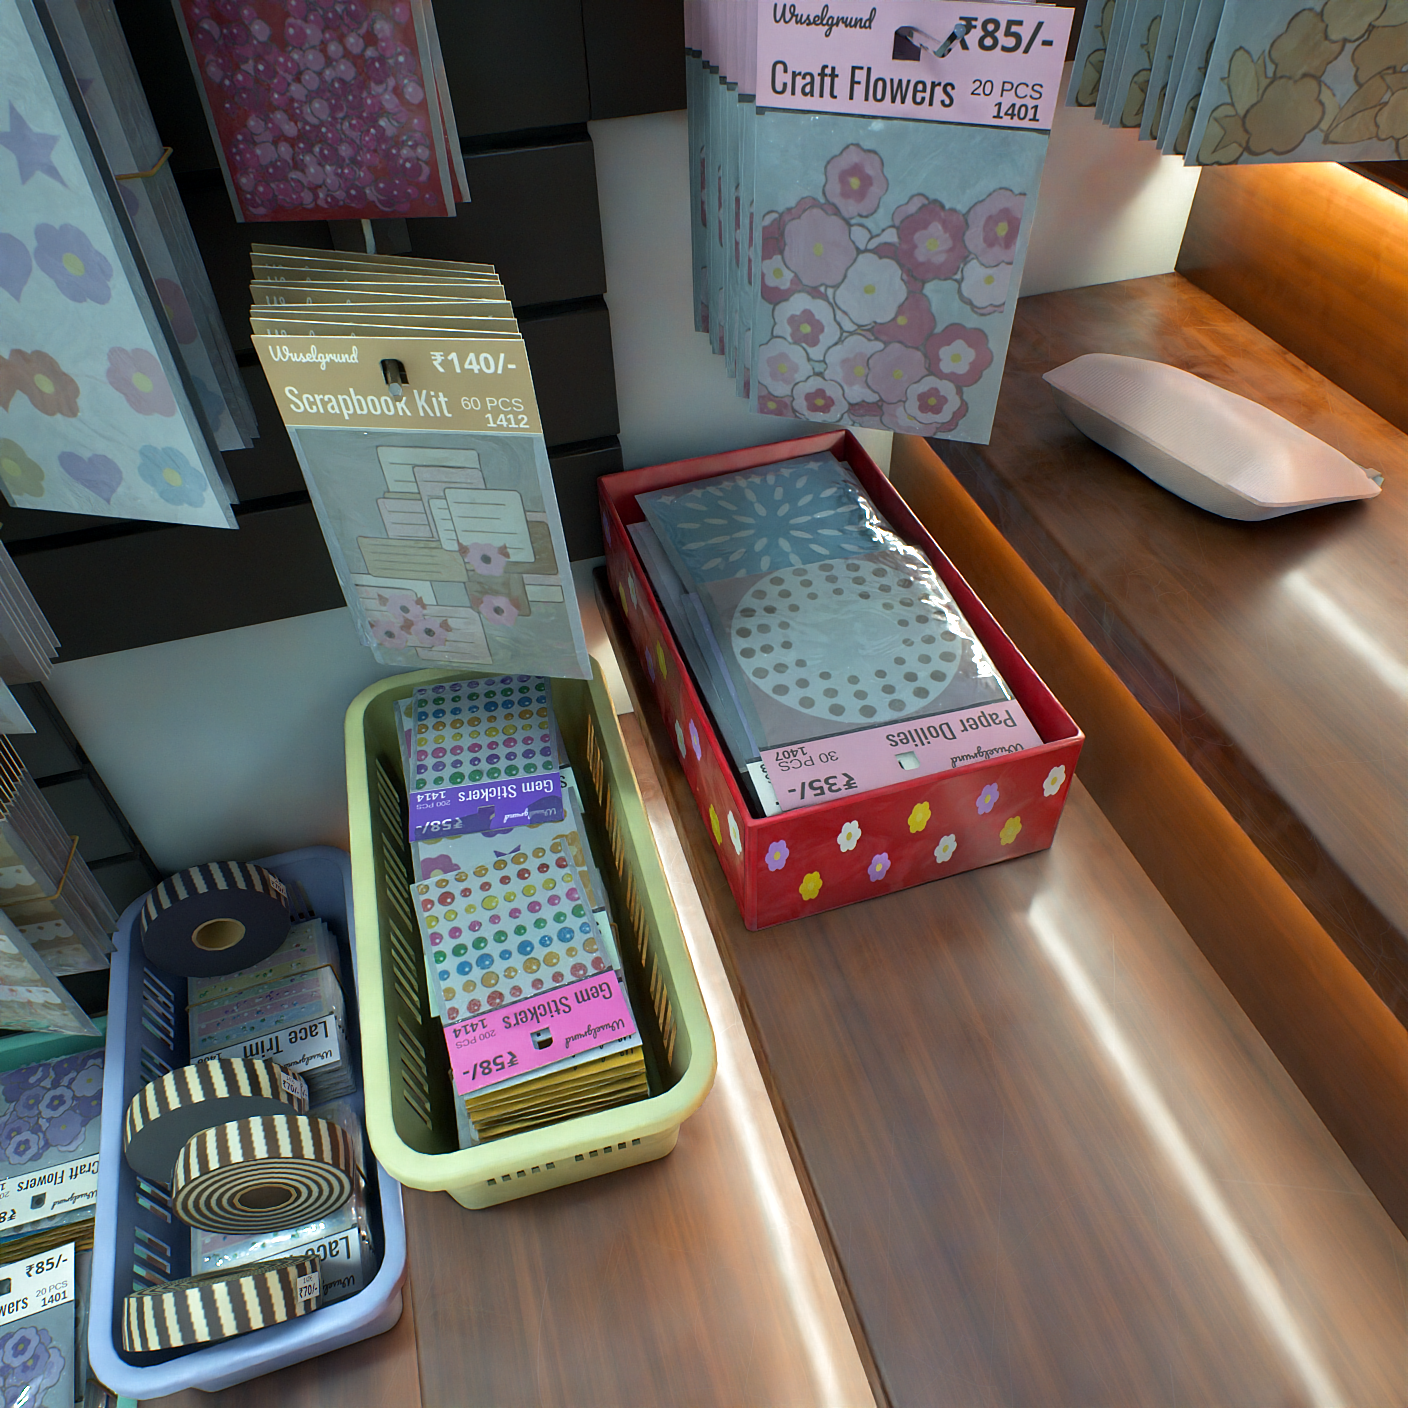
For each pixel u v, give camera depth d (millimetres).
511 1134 645
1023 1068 558
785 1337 623
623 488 786
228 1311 640
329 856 934
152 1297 642
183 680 825
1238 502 565
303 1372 763
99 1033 662
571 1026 622
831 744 605
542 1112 637
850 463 815
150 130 482
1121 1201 511
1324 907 456
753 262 509
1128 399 613
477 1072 604
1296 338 726
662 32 606
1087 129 733
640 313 731
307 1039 875
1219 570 575
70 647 759
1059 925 617
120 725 836
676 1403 602
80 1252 873
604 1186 685
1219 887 574
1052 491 629
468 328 467
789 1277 645
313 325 467
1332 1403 453
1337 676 517
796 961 606
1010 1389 459
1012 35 422
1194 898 598
